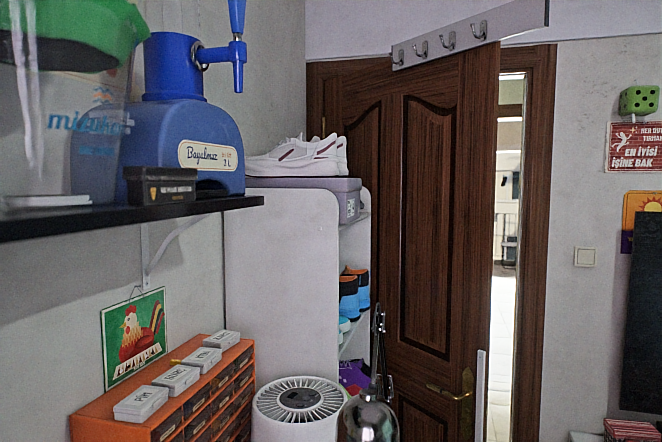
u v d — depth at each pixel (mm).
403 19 1771
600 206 1656
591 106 1635
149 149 659
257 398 1019
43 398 683
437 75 1367
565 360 1739
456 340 1360
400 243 1552
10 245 625
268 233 1176
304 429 899
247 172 1195
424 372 1481
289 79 1717
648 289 1552
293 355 1189
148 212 563
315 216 1136
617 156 1620
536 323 1745
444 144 1362
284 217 1159
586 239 1679
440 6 1729
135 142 668
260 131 1460
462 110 1295
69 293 726
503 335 4447
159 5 934
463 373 1338
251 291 1206
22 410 649
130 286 867
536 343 1753
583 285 1697
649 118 1588
